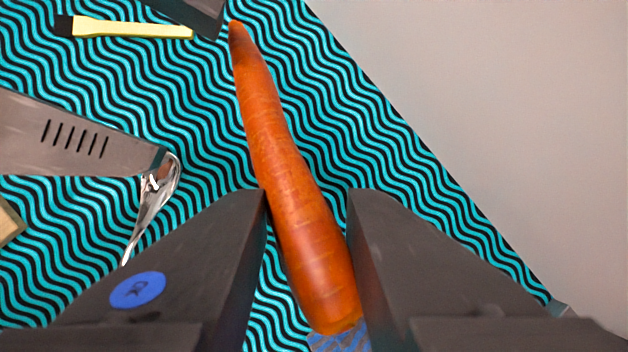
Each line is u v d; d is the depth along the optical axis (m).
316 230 0.103
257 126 0.126
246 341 0.367
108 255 0.357
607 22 0.154
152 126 0.374
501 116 0.260
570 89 0.194
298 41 0.402
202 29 0.128
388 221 0.092
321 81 0.402
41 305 0.346
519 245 0.392
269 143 0.121
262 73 0.140
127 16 0.380
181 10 0.117
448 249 0.078
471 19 0.218
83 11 0.375
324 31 0.407
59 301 0.348
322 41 0.406
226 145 0.382
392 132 0.407
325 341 0.368
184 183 0.373
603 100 0.182
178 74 0.382
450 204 0.409
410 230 0.087
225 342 0.060
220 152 0.381
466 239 0.407
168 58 0.382
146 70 0.378
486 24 0.211
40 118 0.095
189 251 0.076
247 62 0.143
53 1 0.372
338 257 0.100
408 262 0.072
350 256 0.106
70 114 0.098
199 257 0.074
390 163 0.404
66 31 0.366
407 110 0.386
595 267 0.297
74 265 0.353
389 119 0.408
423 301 0.060
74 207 0.357
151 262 0.072
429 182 0.408
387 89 0.390
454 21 0.232
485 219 0.412
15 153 0.093
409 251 0.077
